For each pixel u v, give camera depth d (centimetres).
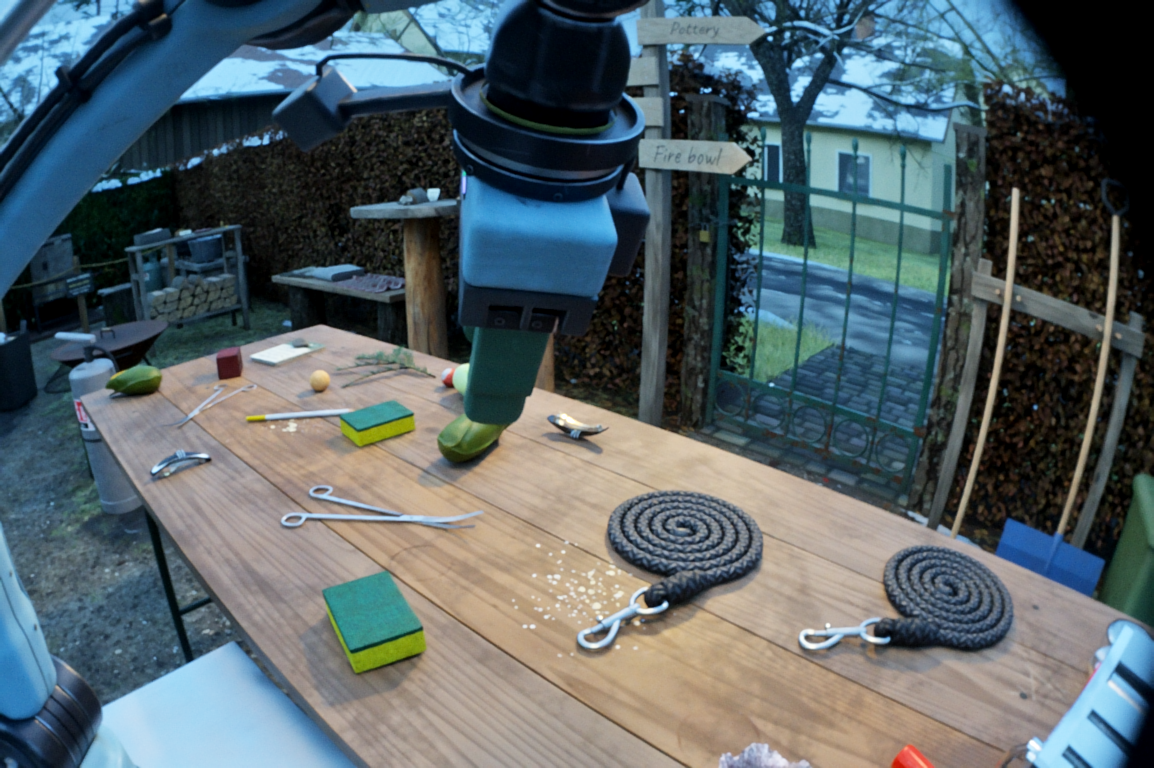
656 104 216.0
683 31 194.0
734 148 193.7
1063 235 136.6
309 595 65.8
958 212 162.5
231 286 480.9
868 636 52.5
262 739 59.1
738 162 194.7
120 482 230.0
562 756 46.2
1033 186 139.4
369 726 49.6
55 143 15.7
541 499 82.6
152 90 15.6
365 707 51.5
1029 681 43.3
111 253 704.6
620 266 25.2
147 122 16.6
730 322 309.4
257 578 68.5
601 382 336.4
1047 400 162.8
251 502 84.2
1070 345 148.7
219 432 106.9
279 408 115.8
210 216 683.3
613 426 102.8
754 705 48.9
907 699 46.0
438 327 325.2
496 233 20.0
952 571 59.1
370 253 455.8
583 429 97.9
